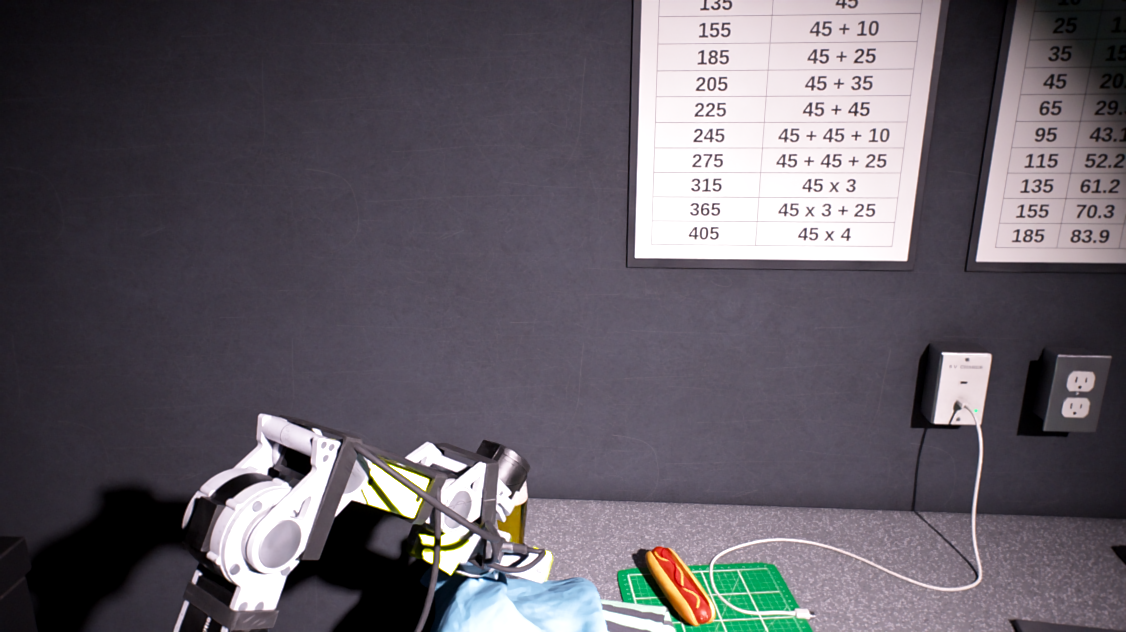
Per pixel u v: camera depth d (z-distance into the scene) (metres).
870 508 1.260
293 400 1.276
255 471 0.640
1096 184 1.091
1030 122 1.074
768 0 1.052
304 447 0.631
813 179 1.115
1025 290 1.143
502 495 0.823
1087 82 1.054
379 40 1.106
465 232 1.176
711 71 1.083
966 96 1.074
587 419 1.250
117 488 1.347
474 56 1.103
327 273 1.210
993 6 1.040
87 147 1.179
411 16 1.094
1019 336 1.163
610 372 1.224
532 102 1.115
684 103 1.097
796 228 1.136
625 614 0.988
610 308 1.195
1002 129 1.079
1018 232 1.116
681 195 1.134
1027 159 1.087
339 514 1.332
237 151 1.165
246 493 0.603
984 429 1.208
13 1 1.126
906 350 1.181
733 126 1.102
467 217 1.170
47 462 1.341
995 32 1.049
